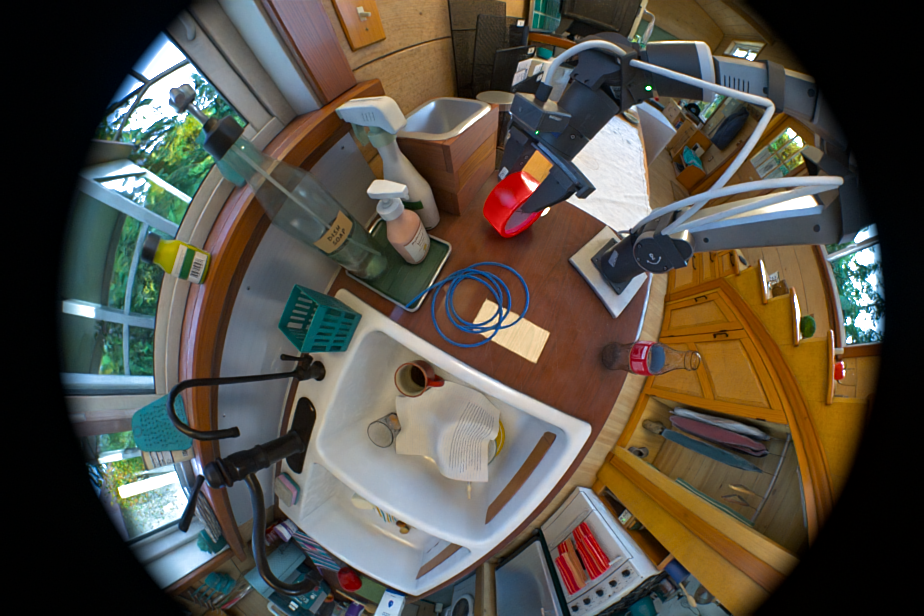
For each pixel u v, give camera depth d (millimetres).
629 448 940
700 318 742
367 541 303
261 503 92
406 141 202
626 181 392
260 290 189
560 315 305
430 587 175
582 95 94
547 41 222
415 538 376
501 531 227
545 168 409
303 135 113
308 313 259
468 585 655
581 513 695
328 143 167
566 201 344
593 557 343
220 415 126
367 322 309
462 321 307
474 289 320
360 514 393
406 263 330
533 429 394
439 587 182
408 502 279
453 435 388
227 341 145
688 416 589
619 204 377
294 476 254
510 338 303
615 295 294
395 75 164
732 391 339
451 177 248
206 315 89
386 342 401
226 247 96
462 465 369
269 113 92
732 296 480
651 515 365
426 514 266
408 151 222
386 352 422
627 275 255
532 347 299
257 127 91
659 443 915
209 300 91
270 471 246
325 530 258
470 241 335
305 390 293
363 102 110
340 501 401
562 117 107
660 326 1139
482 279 322
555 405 280
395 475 340
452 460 373
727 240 78
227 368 148
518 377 292
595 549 388
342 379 301
